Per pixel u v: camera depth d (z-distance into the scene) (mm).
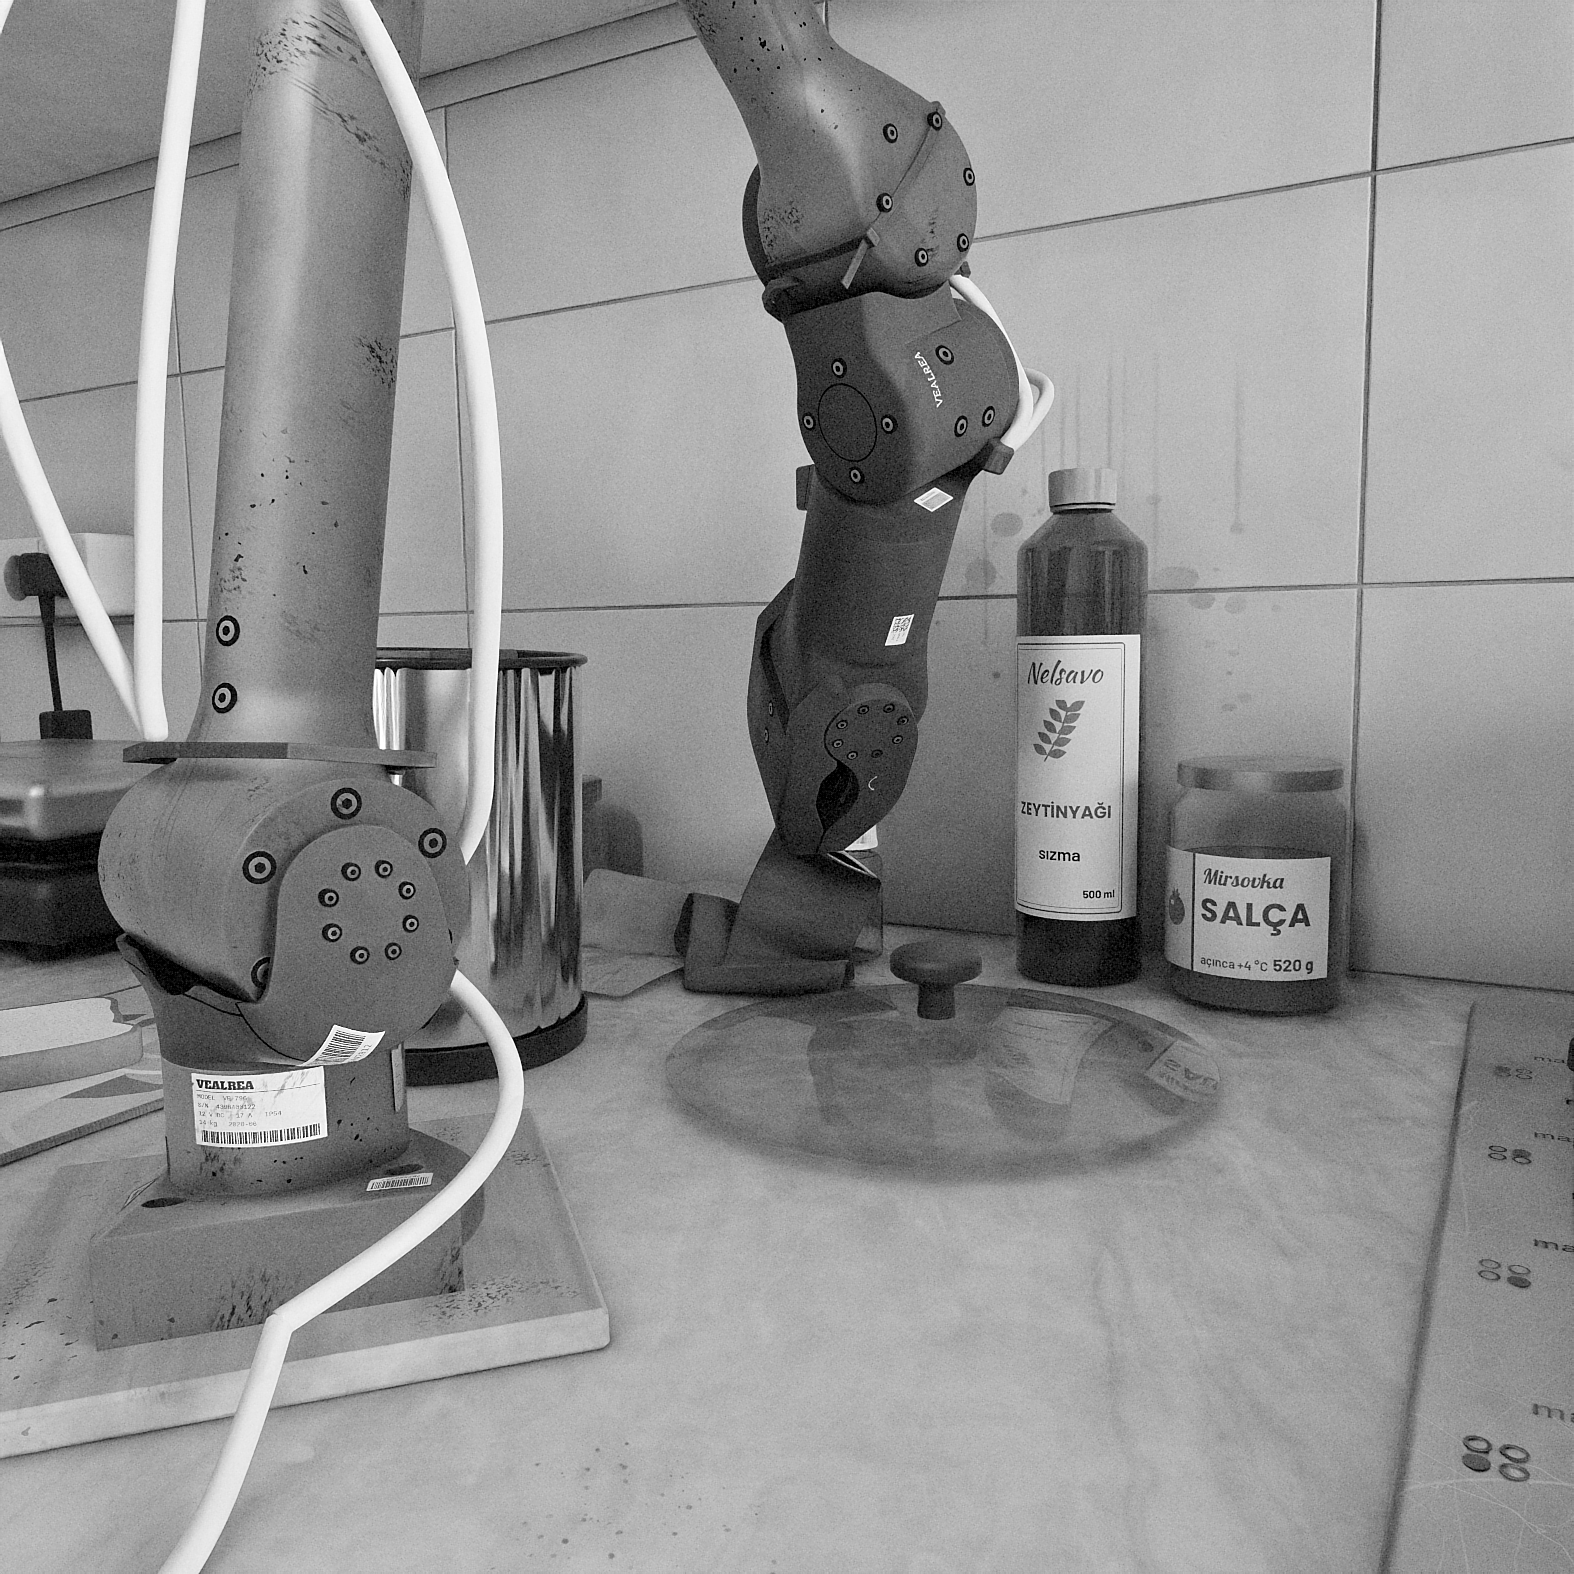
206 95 946
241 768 342
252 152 351
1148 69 693
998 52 730
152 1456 298
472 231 921
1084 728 652
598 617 905
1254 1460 289
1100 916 663
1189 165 688
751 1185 438
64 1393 303
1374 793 678
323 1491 284
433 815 349
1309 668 687
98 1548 268
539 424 911
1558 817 639
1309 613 684
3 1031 567
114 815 390
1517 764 645
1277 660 694
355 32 349
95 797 759
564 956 575
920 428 492
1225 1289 364
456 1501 280
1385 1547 252
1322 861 604
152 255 334
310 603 353
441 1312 337
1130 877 667
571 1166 456
